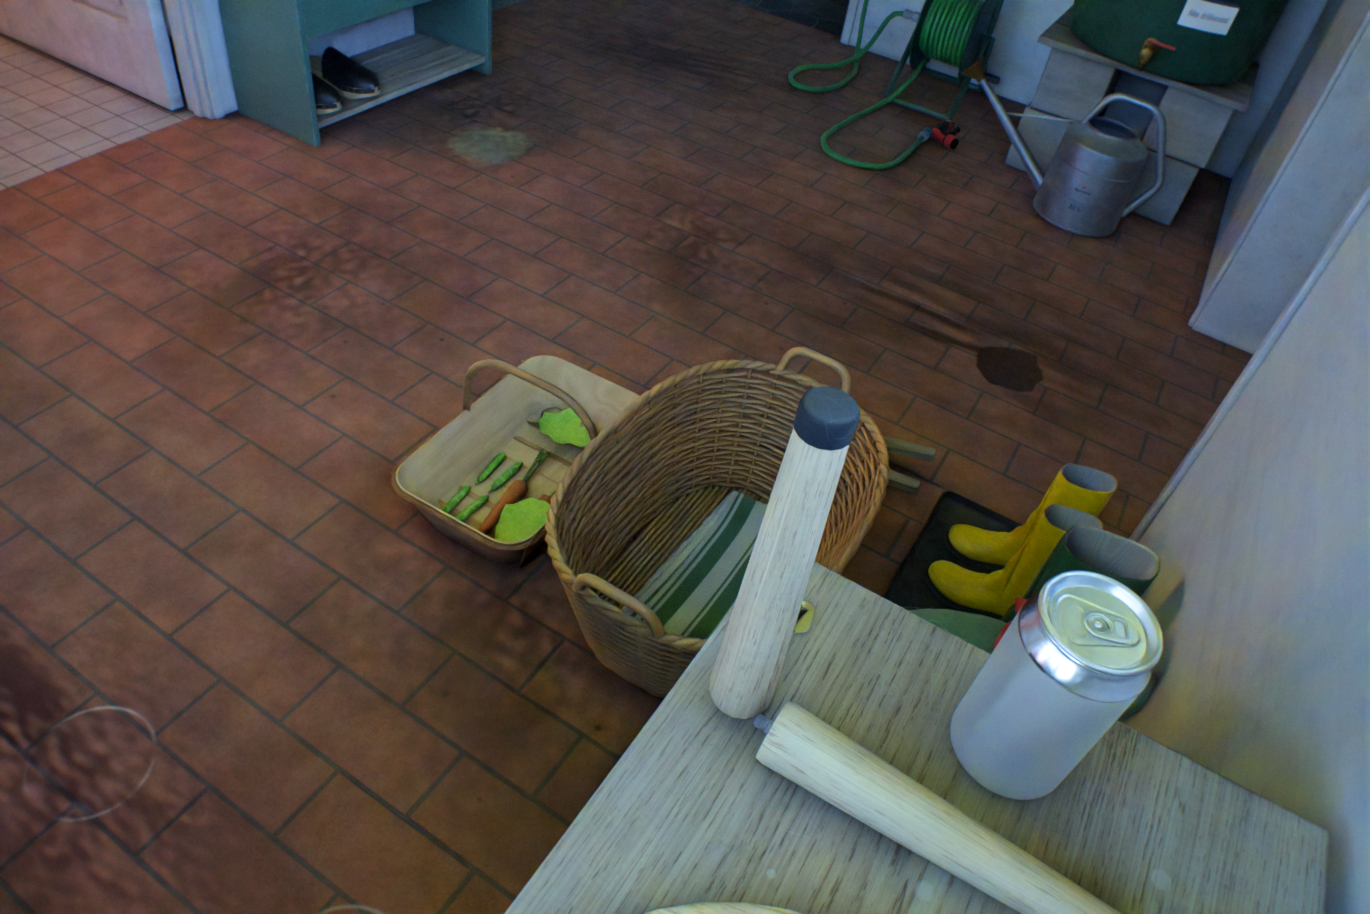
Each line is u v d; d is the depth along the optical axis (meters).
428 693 1.278
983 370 2.006
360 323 1.859
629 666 1.261
